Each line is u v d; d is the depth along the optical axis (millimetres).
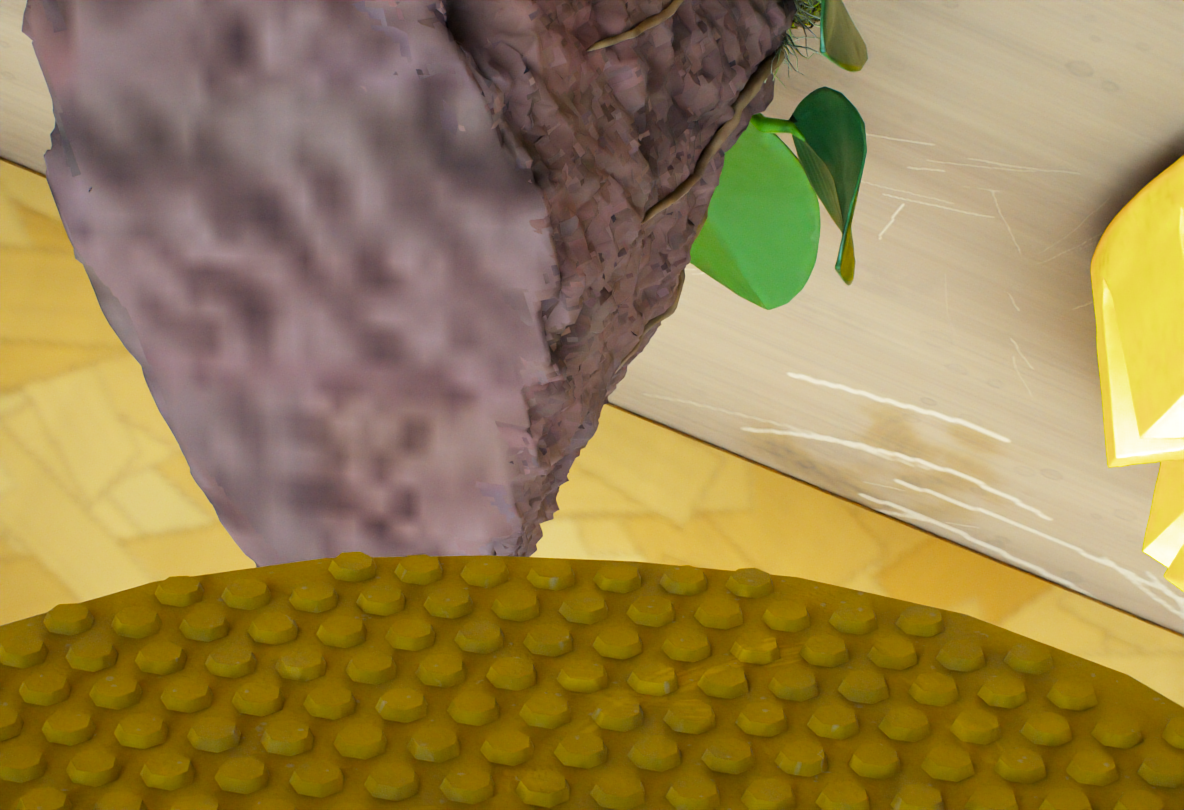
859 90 384
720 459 482
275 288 289
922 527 488
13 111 455
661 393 474
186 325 299
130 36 276
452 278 276
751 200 367
